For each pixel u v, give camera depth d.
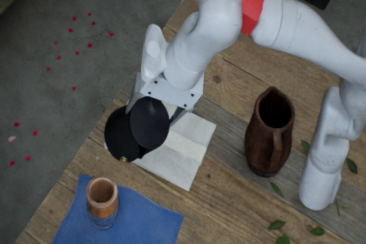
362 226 1.664
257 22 0.974
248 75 1.910
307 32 0.989
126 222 1.627
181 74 1.075
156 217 1.639
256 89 1.883
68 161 2.799
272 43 0.992
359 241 1.641
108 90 3.019
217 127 1.802
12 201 2.680
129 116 1.239
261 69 1.925
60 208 1.638
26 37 3.161
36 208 2.669
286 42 0.991
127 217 1.635
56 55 3.112
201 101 1.847
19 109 2.929
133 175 1.703
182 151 1.737
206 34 0.957
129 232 1.613
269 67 1.931
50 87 3.007
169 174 1.697
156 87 1.138
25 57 3.093
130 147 1.278
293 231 1.644
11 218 2.638
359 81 1.048
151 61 1.078
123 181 1.691
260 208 1.674
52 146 2.835
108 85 3.034
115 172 1.705
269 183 1.716
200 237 1.619
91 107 2.960
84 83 3.032
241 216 1.658
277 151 1.575
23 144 2.831
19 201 2.682
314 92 1.891
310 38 0.993
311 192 1.638
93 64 3.096
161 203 1.664
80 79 3.043
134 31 3.226
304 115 1.844
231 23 0.941
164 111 1.266
